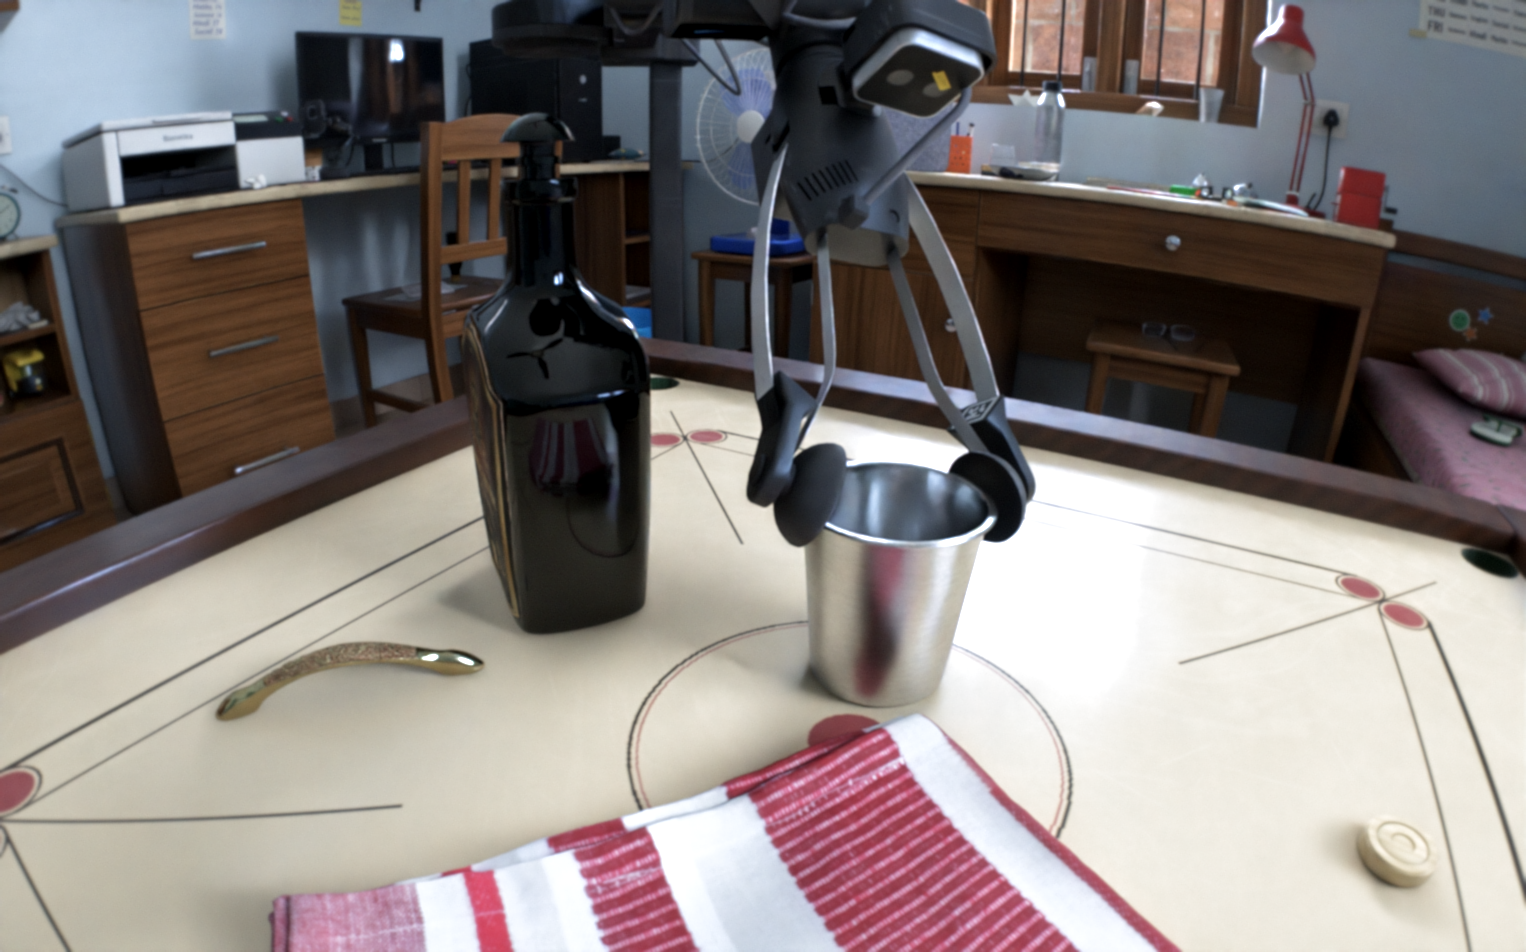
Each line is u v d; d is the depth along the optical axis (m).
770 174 0.330
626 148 2.370
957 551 0.275
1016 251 1.564
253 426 1.435
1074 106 1.913
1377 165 1.489
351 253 2.126
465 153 1.590
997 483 0.319
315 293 2.056
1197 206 1.310
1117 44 1.792
